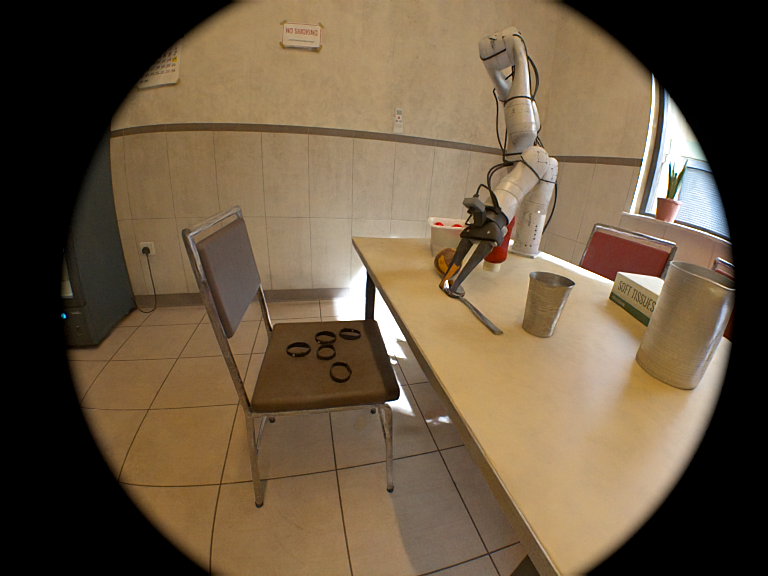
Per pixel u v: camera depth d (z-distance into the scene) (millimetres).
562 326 535
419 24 1733
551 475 248
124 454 907
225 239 670
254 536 761
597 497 225
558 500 225
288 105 1743
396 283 678
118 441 951
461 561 749
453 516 879
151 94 1471
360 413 1272
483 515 884
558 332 511
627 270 1090
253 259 877
